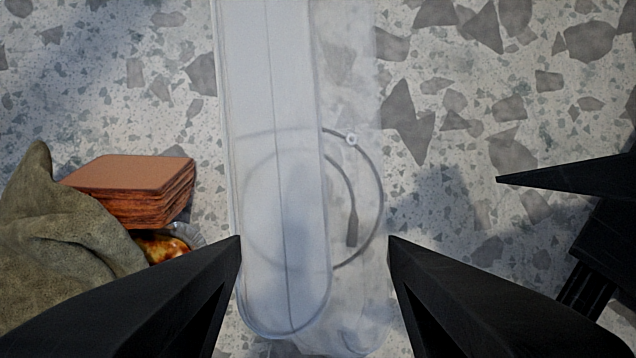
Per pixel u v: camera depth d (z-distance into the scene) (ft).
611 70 1.634
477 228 1.554
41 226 1.085
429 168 1.567
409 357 1.500
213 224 1.514
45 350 0.226
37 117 1.523
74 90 1.538
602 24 1.651
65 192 1.153
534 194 1.575
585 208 1.578
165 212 1.245
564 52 1.633
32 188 1.202
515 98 1.607
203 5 1.589
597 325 0.254
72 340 0.233
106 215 1.151
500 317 0.267
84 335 0.239
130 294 0.296
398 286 0.438
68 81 1.540
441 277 0.338
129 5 1.577
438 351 0.366
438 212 1.553
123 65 1.555
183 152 1.534
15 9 1.557
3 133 1.513
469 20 1.629
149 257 1.380
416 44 1.610
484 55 1.618
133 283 0.316
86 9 1.568
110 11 1.572
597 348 0.233
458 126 1.587
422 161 1.569
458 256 1.541
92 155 1.519
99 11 1.570
